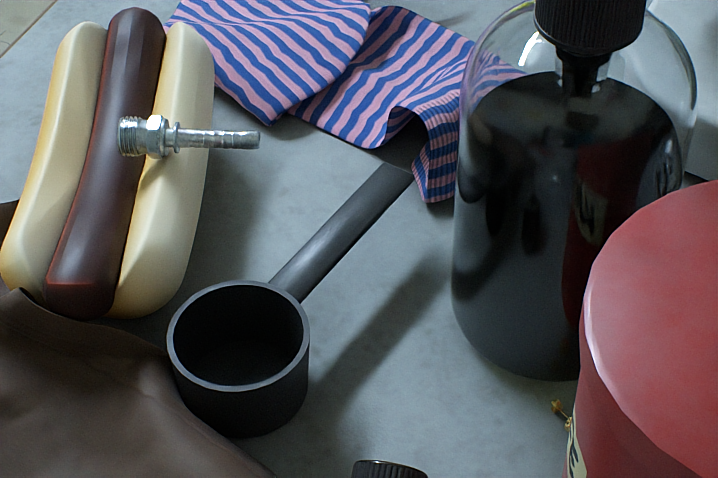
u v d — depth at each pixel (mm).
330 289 472
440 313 463
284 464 421
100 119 480
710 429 292
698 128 483
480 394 438
